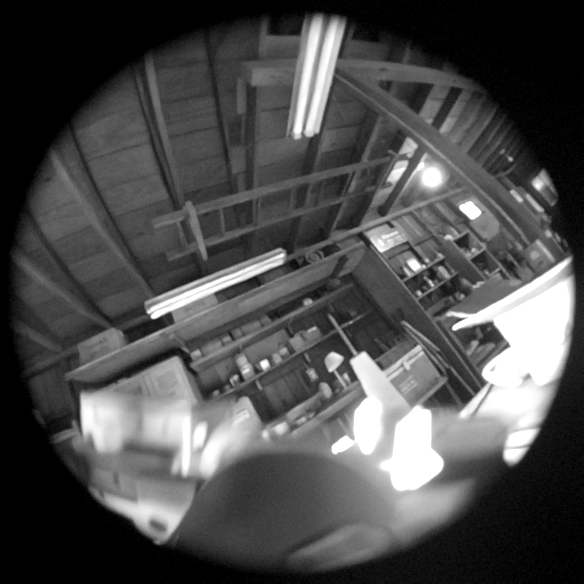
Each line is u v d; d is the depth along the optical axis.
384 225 4.029
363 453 0.056
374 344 3.057
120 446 0.076
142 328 2.742
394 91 2.028
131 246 2.361
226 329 2.749
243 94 1.469
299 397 2.654
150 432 0.081
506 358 0.678
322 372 2.810
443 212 4.466
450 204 4.568
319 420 1.920
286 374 2.746
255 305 2.781
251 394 2.600
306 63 0.901
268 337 2.900
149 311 1.798
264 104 1.601
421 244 3.971
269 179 2.240
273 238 3.096
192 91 1.827
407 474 0.057
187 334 2.462
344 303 3.263
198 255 2.388
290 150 2.075
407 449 0.085
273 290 2.690
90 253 2.170
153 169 2.054
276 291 2.761
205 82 1.830
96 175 1.828
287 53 1.358
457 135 2.989
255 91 1.376
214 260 3.006
